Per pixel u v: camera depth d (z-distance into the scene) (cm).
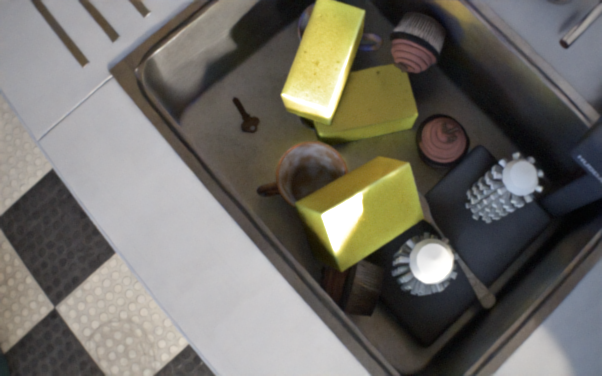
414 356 66.7
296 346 52.0
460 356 57.9
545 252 66.6
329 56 62.2
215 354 51.8
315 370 51.4
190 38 62.3
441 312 64.7
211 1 60.6
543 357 51.4
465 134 69.8
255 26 71.3
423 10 68.1
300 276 53.4
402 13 73.0
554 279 53.5
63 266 144.9
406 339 67.2
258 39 74.8
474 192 62.4
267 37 76.3
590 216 62.5
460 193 68.1
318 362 51.6
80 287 143.5
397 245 66.7
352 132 69.6
